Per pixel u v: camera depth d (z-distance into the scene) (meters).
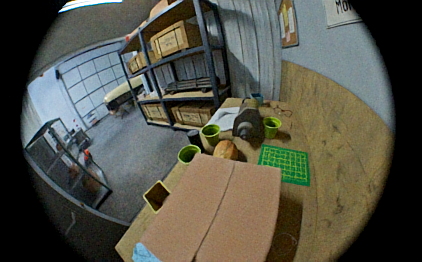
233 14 0.954
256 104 0.469
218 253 0.095
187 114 1.852
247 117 0.463
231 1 0.811
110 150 2.127
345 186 0.092
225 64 1.461
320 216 0.131
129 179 1.359
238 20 0.995
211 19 1.113
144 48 1.244
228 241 0.112
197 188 0.217
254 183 0.199
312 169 0.285
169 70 2.068
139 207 0.969
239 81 1.618
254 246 0.094
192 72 1.886
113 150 2.104
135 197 1.092
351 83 0.105
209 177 0.236
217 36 1.279
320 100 0.297
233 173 0.230
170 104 2.148
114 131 3.060
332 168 0.173
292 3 0.249
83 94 4.008
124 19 0.965
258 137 0.503
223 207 0.171
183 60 1.788
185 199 0.197
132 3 0.656
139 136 2.397
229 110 0.788
